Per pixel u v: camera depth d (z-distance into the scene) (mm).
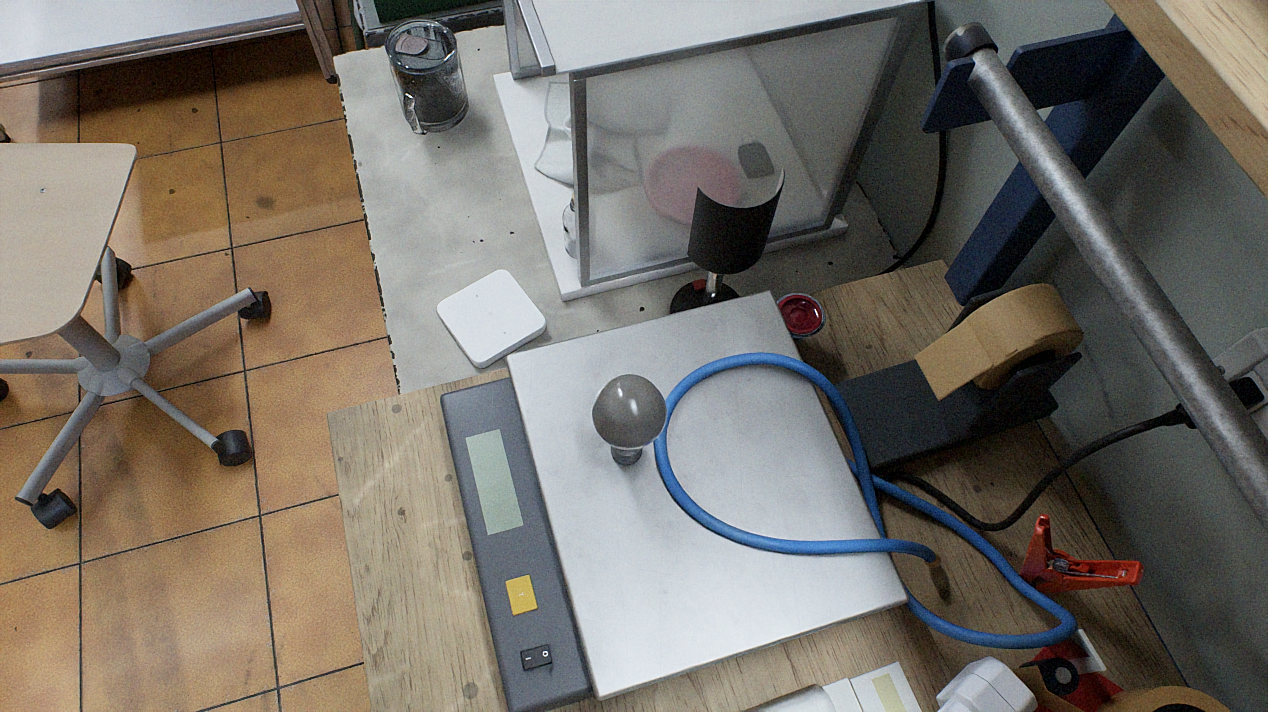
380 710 669
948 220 955
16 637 1540
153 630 1553
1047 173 526
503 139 1148
